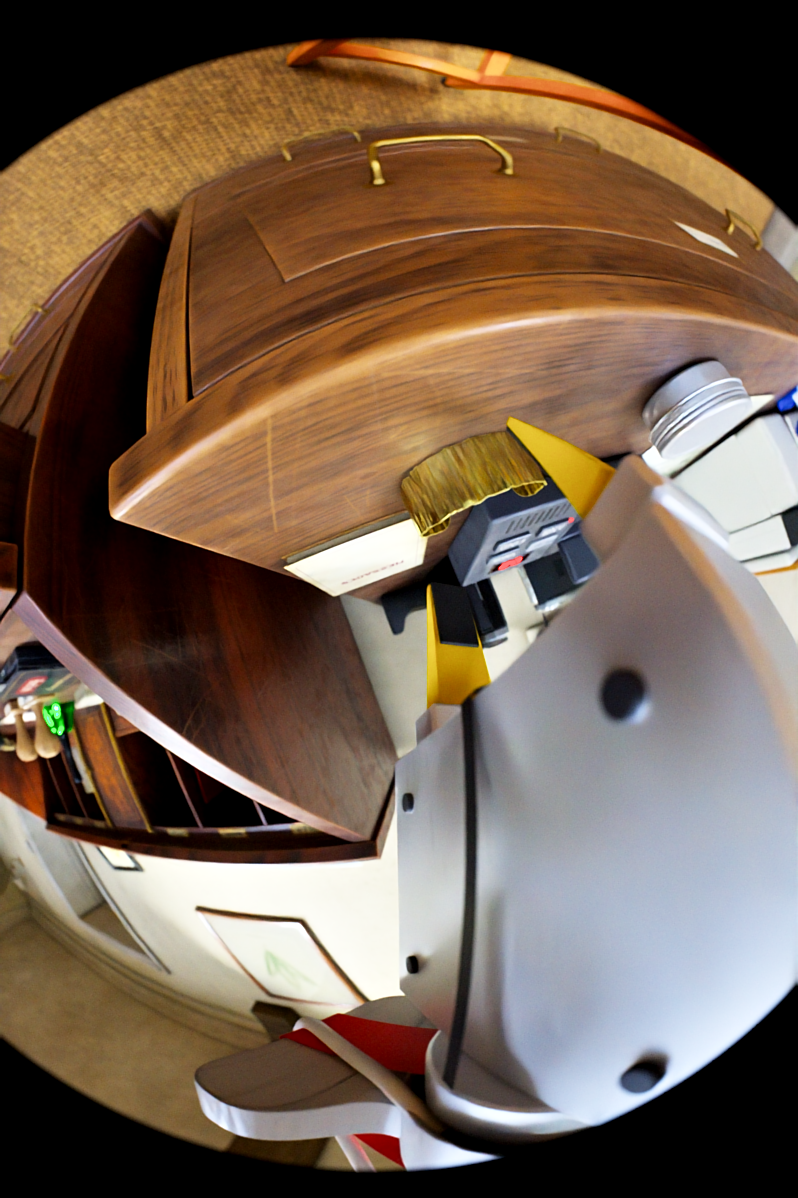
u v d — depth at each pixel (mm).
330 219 90
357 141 113
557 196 64
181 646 176
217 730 178
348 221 87
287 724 257
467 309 62
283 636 315
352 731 388
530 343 68
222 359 91
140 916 703
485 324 61
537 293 58
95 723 430
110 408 154
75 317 119
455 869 53
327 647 422
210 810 412
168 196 172
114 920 947
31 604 89
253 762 196
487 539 196
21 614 91
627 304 51
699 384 74
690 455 219
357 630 588
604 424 128
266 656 270
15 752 465
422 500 131
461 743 64
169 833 389
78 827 449
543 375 84
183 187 167
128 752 430
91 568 126
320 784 263
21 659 122
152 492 82
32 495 94
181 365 96
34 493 95
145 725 141
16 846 1068
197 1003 631
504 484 114
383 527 175
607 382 91
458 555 261
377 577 286
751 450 148
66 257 169
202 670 187
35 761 516
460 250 76
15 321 208
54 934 934
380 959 522
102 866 747
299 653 335
